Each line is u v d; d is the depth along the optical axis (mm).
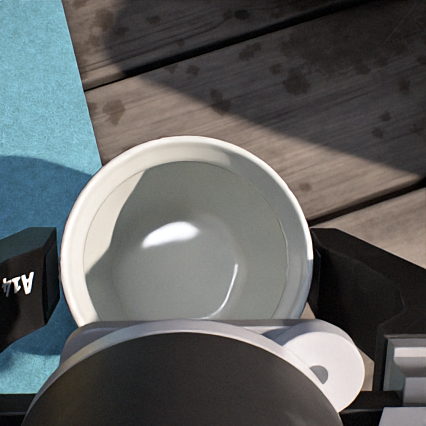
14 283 169
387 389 125
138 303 257
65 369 93
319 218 288
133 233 261
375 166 283
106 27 307
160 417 70
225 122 291
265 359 89
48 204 277
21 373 255
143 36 305
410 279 155
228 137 289
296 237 185
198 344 87
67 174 281
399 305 146
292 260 186
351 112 292
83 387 82
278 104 293
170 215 264
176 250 262
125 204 236
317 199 279
